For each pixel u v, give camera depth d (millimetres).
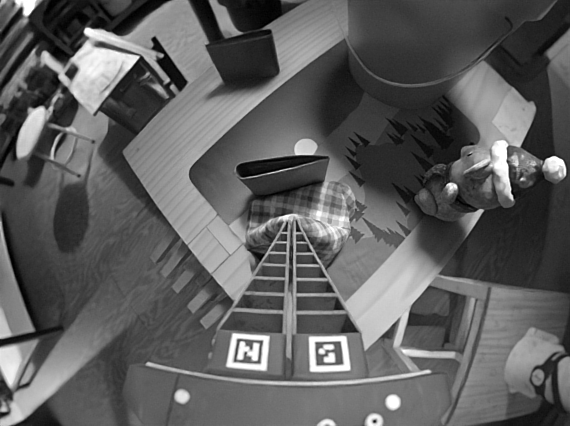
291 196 338
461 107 353
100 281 1203
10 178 1496
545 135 1076
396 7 174
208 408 71
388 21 199
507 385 367
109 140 1361
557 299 385
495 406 360
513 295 412
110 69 899
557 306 382
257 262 344
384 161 348
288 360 1044
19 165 1497
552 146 1058
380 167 347
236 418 68
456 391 409
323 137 363
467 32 158
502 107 344
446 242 321
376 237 331
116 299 1175
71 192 1336
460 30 159
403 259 325
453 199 238
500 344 395
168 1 1592
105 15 1498
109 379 1092
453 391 420
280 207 343
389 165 346
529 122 332
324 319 124
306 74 386
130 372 80
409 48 216
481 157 200
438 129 348
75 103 1493
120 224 1247
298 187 346
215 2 1503
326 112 370
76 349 1144
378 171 346
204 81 408
